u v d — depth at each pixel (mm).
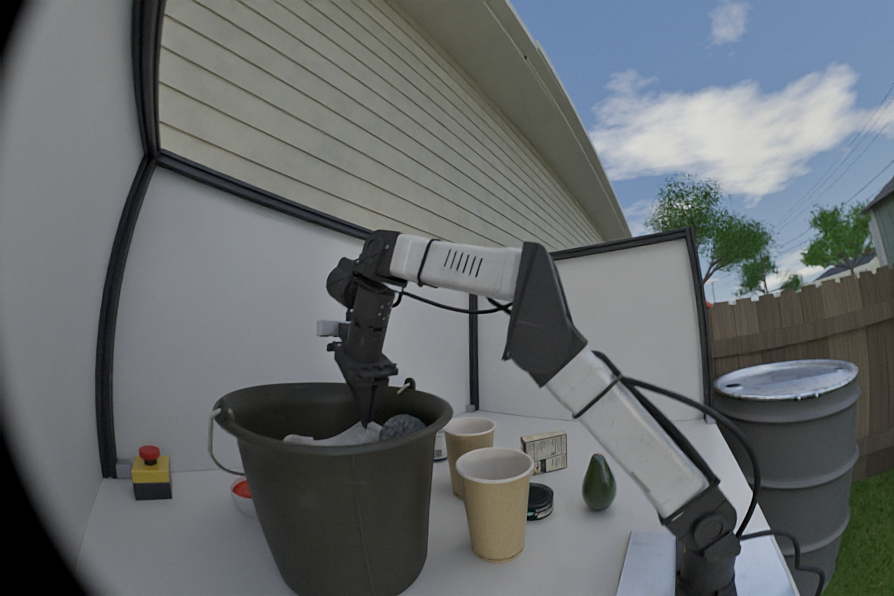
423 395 410
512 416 984
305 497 158
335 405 387
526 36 1681
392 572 179
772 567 119
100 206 136
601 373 239
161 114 370
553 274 262
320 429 351
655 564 200
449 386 998
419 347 910
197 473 242
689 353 760
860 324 768
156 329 263
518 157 2475
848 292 866
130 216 226
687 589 138
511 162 2322
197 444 271
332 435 361
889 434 478
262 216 513
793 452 482
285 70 737
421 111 1416
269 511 147
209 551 116
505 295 285
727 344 1194
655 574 184
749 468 588
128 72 113
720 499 160
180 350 300
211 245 396
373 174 1088
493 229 1885
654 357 815
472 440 445
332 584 138
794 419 510
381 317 355
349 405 400
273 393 305
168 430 229
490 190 1926
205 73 479
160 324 273
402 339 852
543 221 2738
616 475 474
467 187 1691
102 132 103
